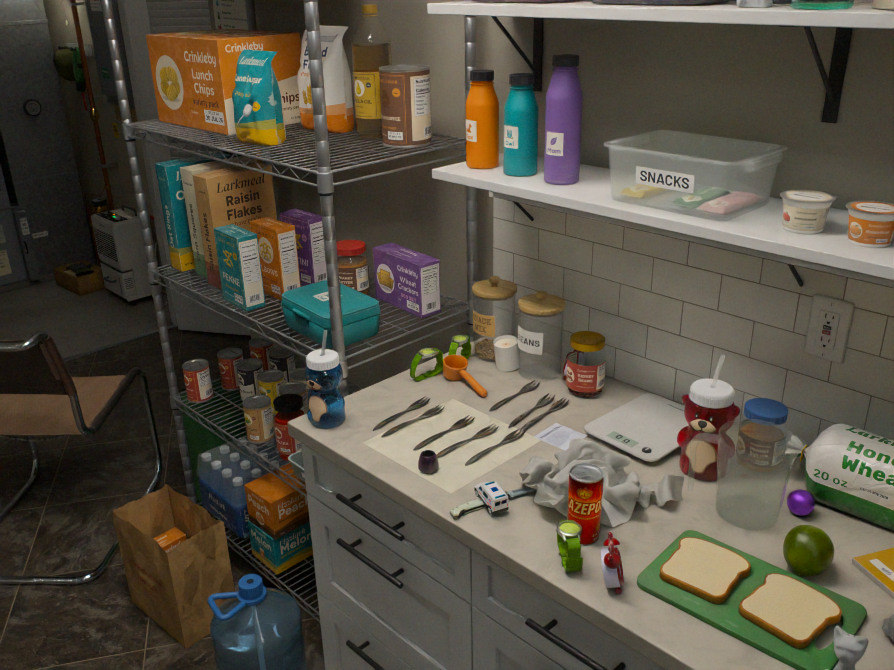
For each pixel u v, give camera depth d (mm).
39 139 4963
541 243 1884
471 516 1400
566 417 1697
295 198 2573
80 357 4180
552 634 1287
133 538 2366
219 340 4333
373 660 1742
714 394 1413
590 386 1749
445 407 1746
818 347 1478
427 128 1849
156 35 2119
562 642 1272
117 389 2806
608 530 1357
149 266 2376
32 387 2469
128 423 3557
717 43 1461
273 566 2405
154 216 4322
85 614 2502
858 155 1348
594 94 1675
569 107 1520
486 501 1398
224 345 4274
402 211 2220
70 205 5197
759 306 1543
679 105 1549
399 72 1775
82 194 5473
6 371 2426
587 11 1351
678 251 1632
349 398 1792
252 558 2476
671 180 1368
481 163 1713
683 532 1332
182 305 4378
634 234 1695
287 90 2113
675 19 1247
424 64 1996
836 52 1319
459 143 1879
